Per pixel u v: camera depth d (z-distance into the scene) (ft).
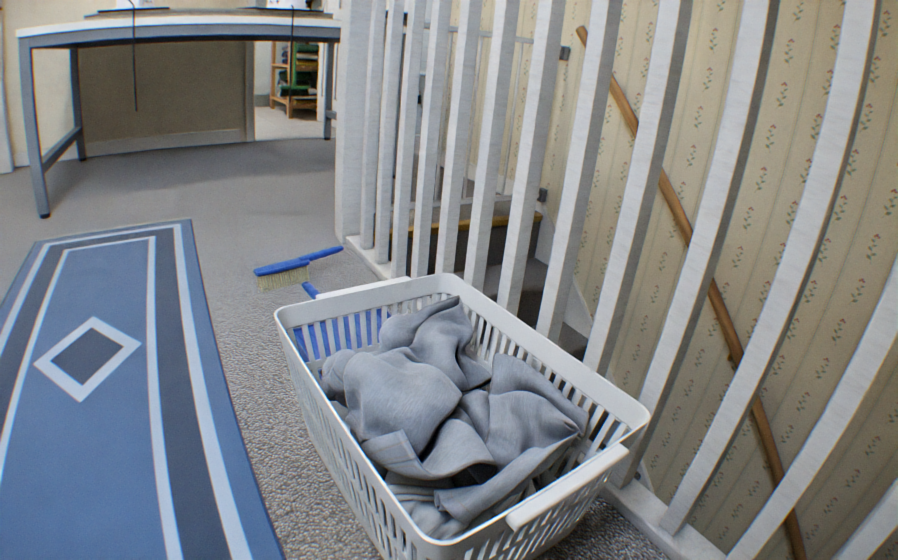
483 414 2.177
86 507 1.776
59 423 2.195
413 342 2.399
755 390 1.652
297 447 2.487
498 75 2.661
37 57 6.651
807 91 3.623
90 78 7.507
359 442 1.989
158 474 2.088
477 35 2.885
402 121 3.729
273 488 2.200
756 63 1.436
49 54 6.784
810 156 3.735
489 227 3.115
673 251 5.255
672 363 1.973
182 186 6.627
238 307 3.735
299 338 3.441
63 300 3.356
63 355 2.740
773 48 3.798
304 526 2.028
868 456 3.488
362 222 4.780
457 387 2.306
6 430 2.008
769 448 4.192
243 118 9.791
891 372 3.295
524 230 2.757
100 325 3.149
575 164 2.282
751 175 4.292
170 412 2.510
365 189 4.594
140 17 4.739
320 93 13.078
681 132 4.890
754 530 1.663
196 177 7.128
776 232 4.163
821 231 1.371
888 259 3.250
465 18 2.814
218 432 2.451
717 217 1.695
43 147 7.423
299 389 2.239
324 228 5.565
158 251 4.457
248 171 7.680
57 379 2.514
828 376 3.842
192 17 5.127
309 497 2.191
